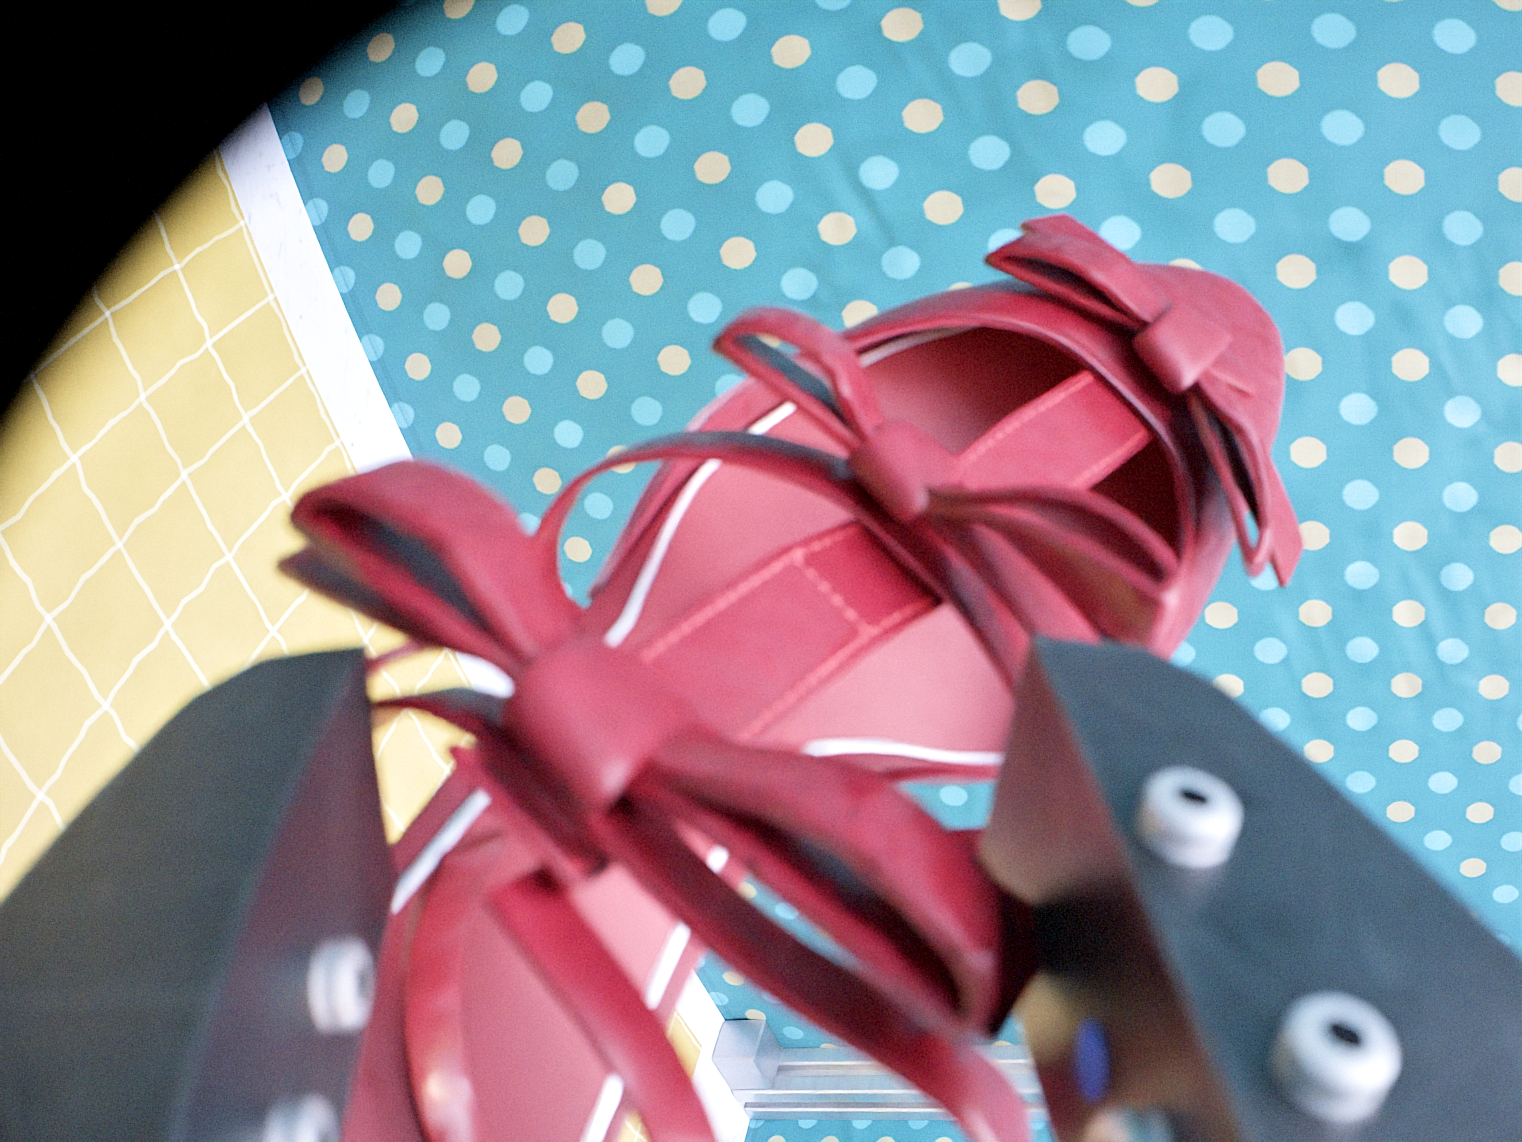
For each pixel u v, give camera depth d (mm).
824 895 78
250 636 366
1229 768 84
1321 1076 61
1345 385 424
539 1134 116
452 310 380
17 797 254
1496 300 378
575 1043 119
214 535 330
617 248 368
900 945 80
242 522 345
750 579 109
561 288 381
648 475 473
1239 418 159
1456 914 79
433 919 90
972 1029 78
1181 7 281
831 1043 874
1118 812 77
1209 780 82
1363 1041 63
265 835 57
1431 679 555
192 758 60
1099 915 78
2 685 236
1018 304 154
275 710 65
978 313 149
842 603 117
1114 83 313
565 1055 118
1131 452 160
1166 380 159
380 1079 107
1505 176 328
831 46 295
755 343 112
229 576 345
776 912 749
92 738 288
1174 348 157
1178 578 112
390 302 369
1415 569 501
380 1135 107
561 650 73
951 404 174
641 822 83
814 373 123
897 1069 88
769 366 110
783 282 391
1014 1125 100
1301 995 69
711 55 292
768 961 86
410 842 110
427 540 66
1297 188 347
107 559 274
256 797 59
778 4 275
